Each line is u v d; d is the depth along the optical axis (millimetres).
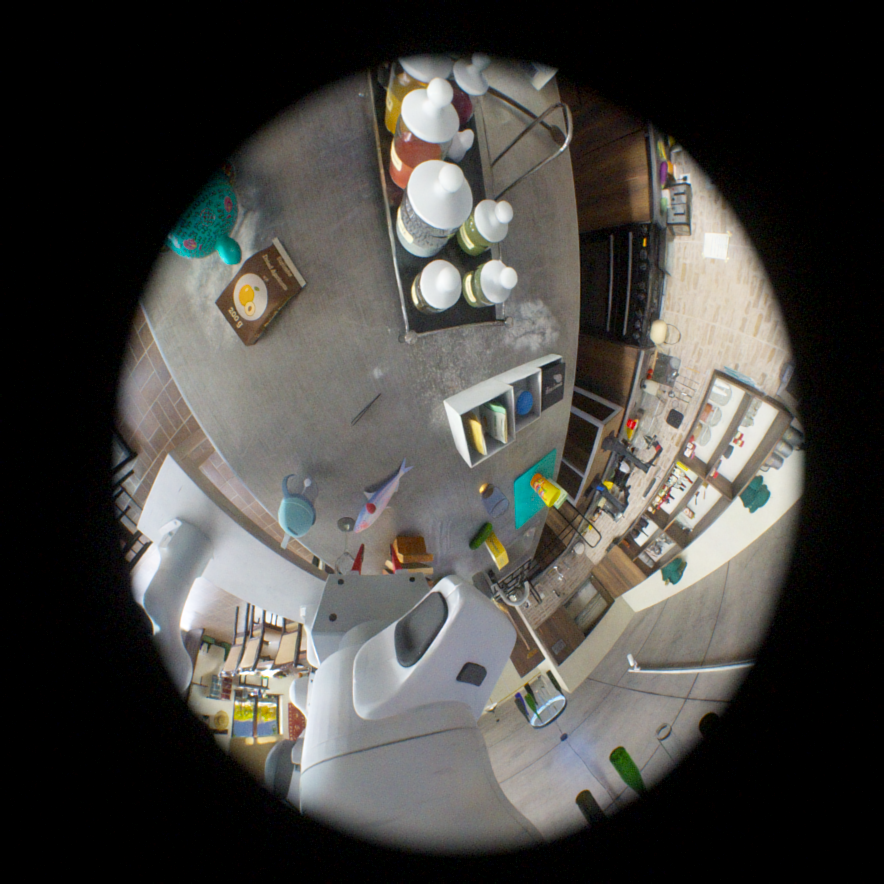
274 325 183
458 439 428
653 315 799
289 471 304
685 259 466
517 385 479
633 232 545
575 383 1778
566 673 1810
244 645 849
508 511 809
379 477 425
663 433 1287
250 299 129
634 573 1737
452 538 701
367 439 368
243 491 863
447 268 152
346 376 291
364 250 199
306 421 285
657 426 1339
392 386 343
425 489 512
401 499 489
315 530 398
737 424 446
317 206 124
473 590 72
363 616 98
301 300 191
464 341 363
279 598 449
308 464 322
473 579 1015
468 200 119
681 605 984
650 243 494
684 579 1133
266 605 429
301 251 151
